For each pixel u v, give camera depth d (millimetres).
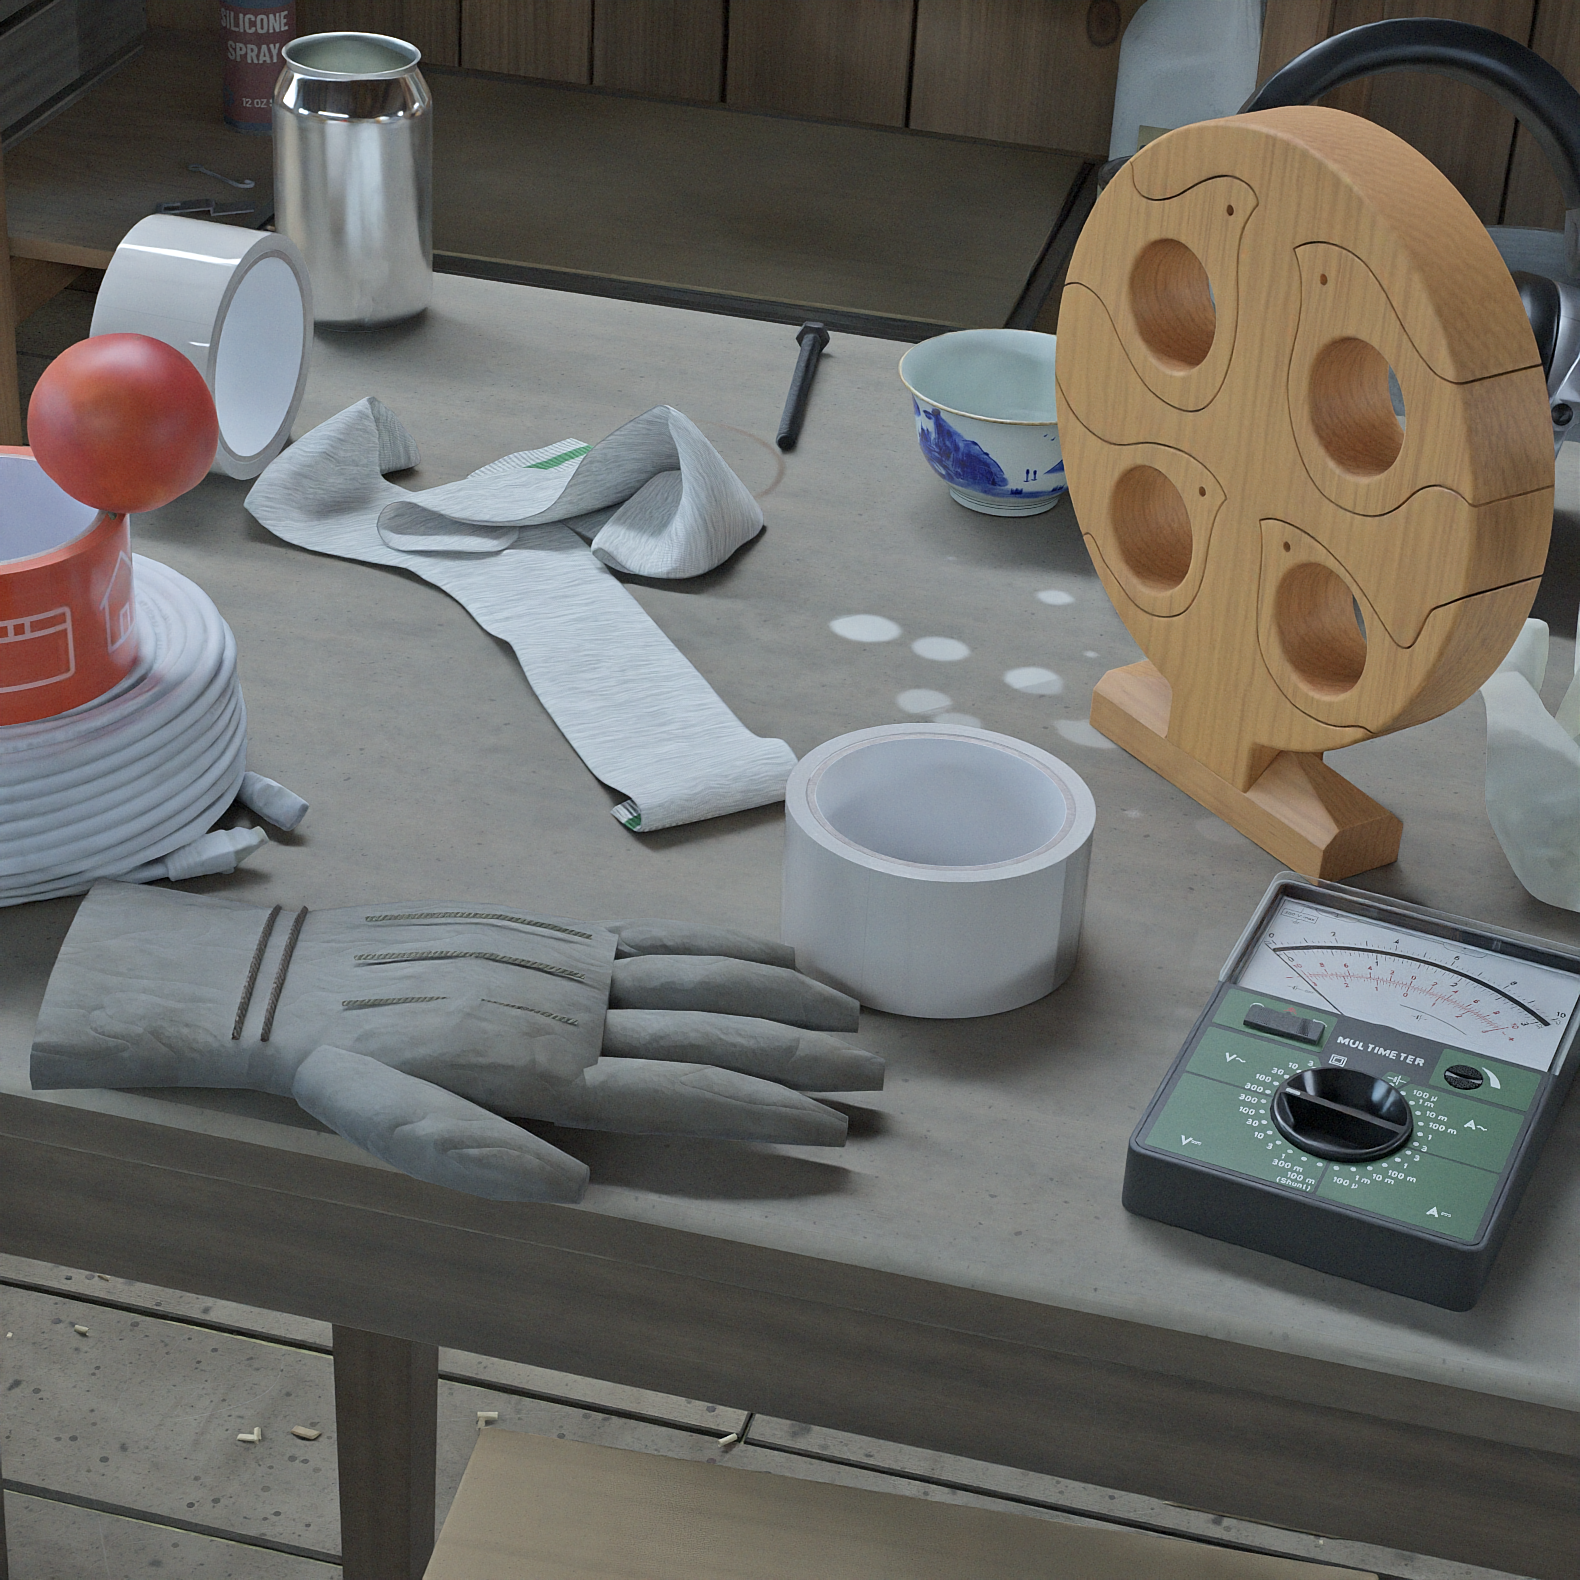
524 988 947
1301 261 1008
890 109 3343
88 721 1011
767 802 1095
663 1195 920
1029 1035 996
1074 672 1193
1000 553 1272
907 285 2744
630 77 3396
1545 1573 980
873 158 2999
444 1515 1899
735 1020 950
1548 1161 955
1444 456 976
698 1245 916
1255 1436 983
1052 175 2986
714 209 2870
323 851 1064
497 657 1180
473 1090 922
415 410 1356
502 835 1078
